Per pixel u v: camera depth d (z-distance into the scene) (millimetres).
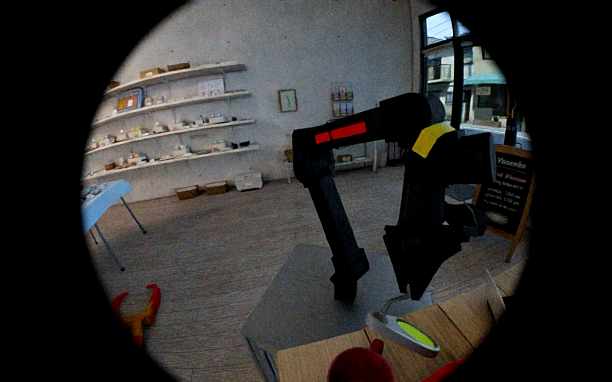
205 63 2862
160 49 2625
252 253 1789
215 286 1444
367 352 244
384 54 3327
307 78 3250
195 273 1586
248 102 3206
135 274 1583
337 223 452
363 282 567
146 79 2425
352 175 3634
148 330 1078
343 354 244
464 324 332
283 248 1819
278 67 3102
